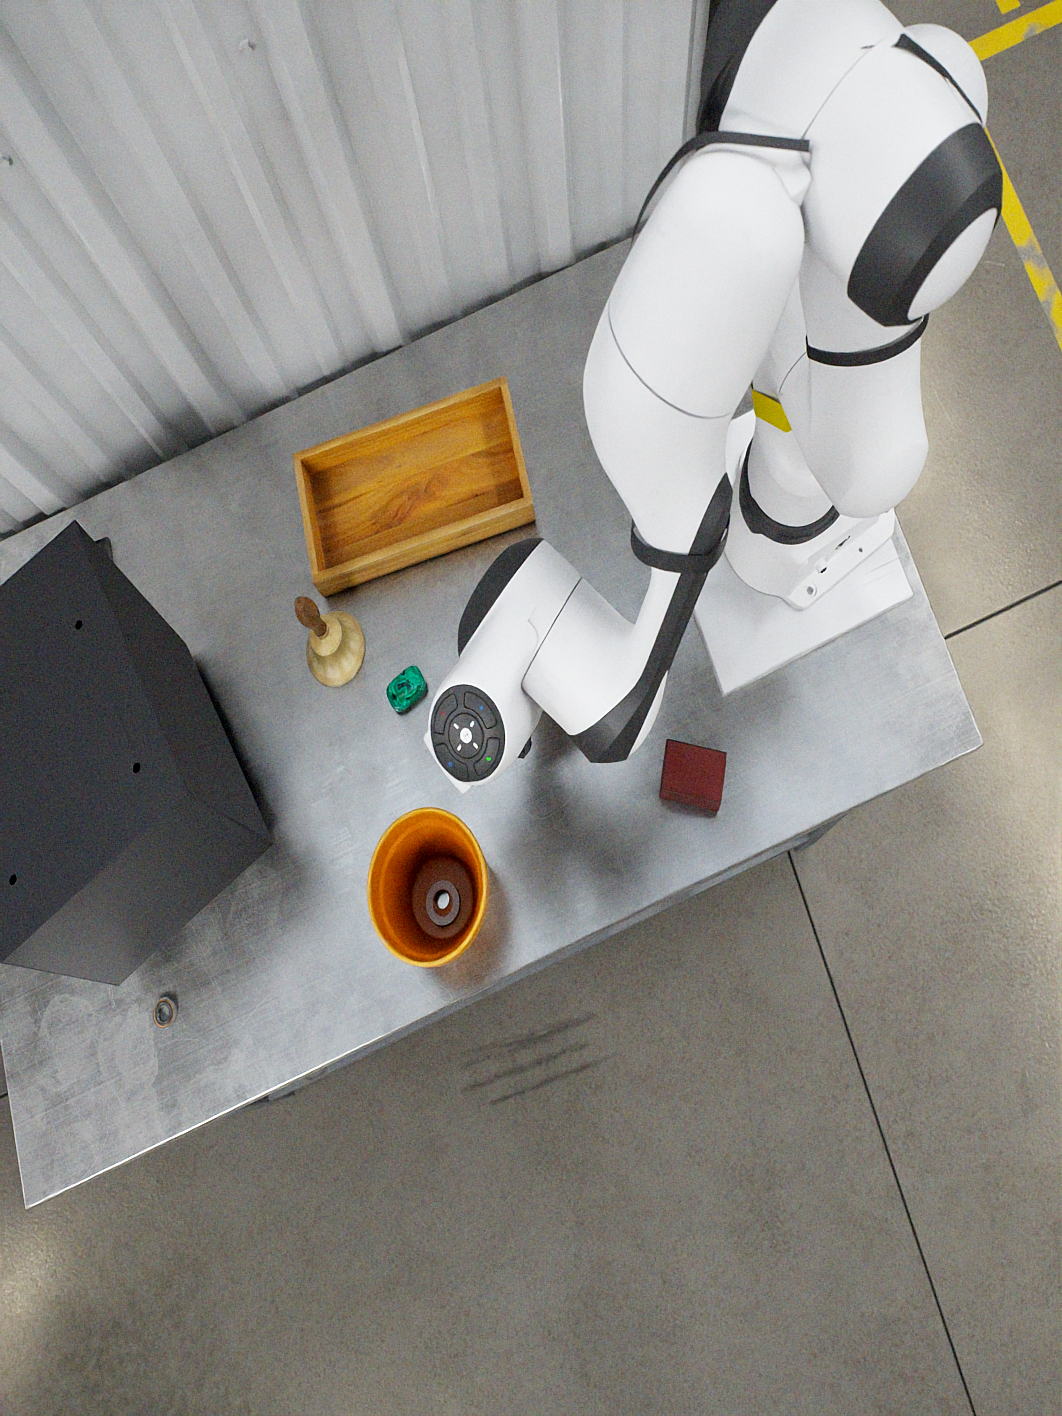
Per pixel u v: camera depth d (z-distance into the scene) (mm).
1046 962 2002
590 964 2083
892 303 605
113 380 1260
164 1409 1988
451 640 1300
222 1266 2031
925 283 595
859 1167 1959
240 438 1386
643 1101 2020
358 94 1069
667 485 691
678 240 602
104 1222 2070
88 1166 1210
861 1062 1997
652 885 1214
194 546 1360
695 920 2081
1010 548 2175
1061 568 2156
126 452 1395
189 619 1339
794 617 1247
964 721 1219
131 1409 1994
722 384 640
